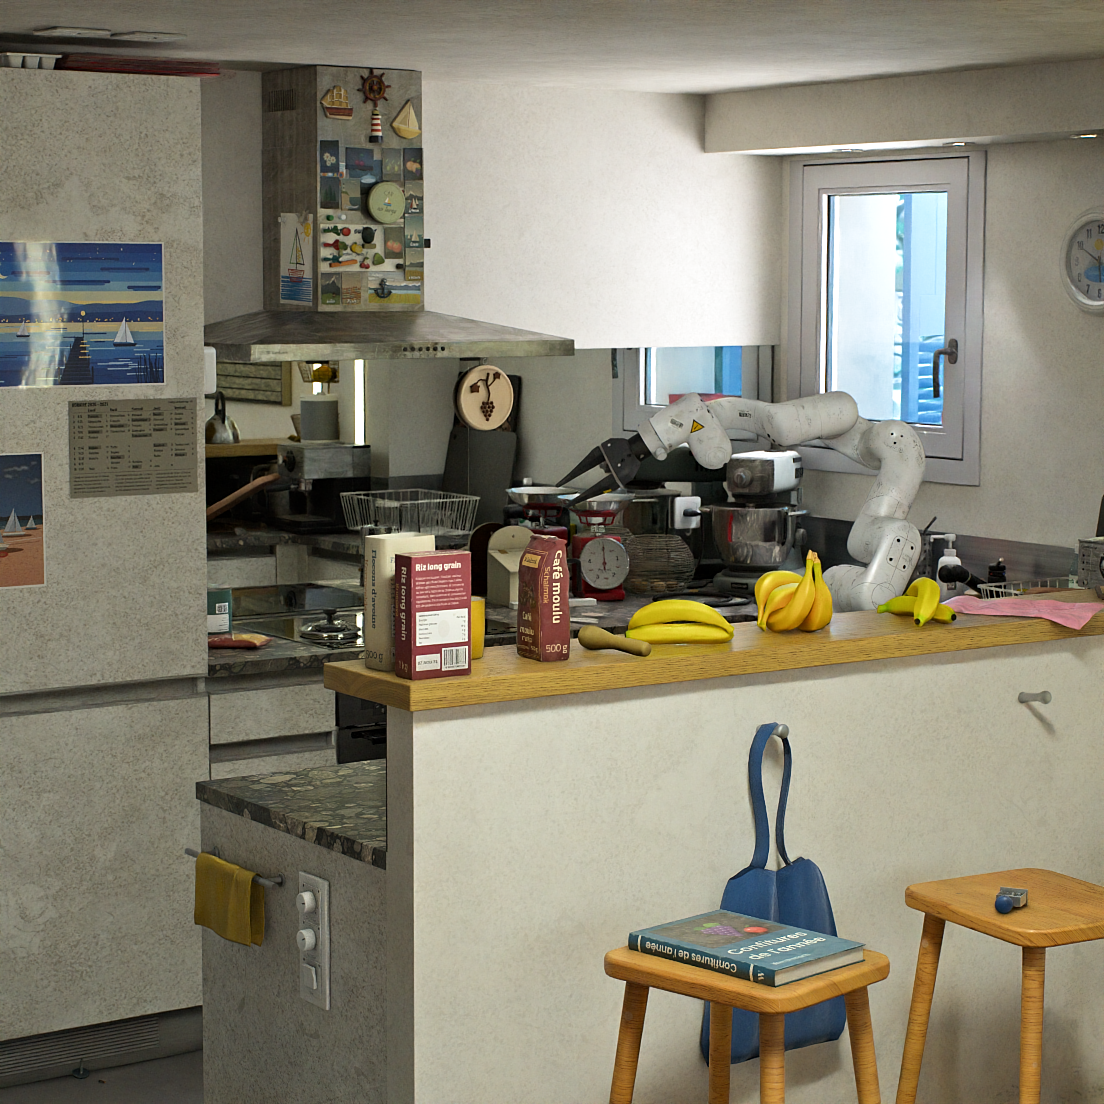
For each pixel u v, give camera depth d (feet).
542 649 12.911
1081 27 16.826
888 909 14.233
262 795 13.969
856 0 15.163
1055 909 13.098
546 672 12.656
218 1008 14.279
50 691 17.978
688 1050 13.503
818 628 13.985
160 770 18.522
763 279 23.805
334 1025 13.182
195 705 18.635
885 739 14.103
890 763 14.140
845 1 15.220
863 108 21.475
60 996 18.237
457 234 21.853
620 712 13.042
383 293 20.393
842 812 13.971
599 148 22.612
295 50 18.665
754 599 22.084
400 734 12.441
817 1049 14.025
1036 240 21.183
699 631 13.518
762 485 22.574
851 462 23.219
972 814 14.537
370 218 20.297
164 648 18.450
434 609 12.371
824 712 13.830
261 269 20.817
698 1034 13.532
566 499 22.195
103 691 18.372
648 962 12.069
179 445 18.367
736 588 22.636
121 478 18.132
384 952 12.711
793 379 23.822
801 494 23.440
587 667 12.798
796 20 16.366
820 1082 14.060
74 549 17.980
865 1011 12.176
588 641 13.288
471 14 16.023
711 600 22.318
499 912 12.726
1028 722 14.725
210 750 18.909
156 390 18.227
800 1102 13.989
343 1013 13.095
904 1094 13.653
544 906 12.881
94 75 17.741
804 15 16.048
